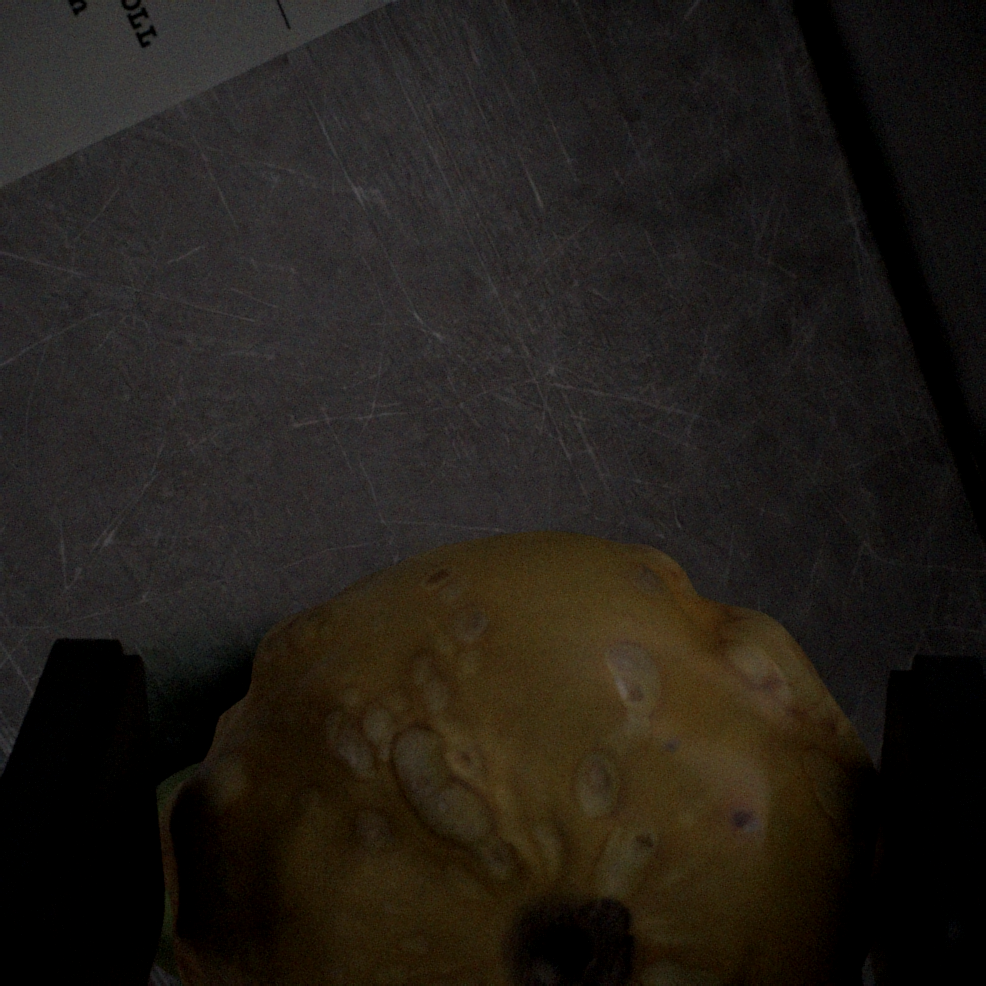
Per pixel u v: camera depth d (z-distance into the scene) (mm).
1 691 564
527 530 595
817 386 607
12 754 184
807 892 187
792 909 185
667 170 567
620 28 548
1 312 525
